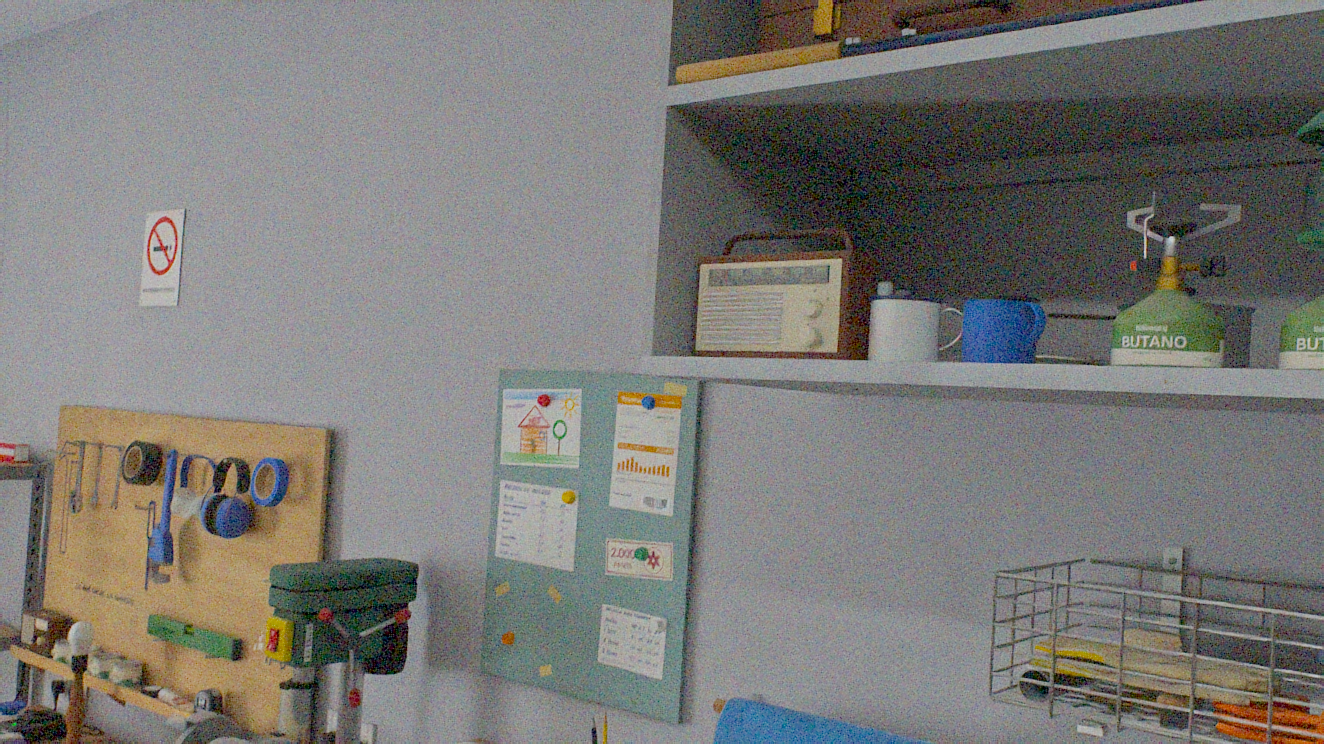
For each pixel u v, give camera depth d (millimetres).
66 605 3429
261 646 2818
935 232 1838
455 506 2475
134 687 3097
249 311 2997
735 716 1881
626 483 2173
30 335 3754
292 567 2303
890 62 1357
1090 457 1668
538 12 2417
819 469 1938
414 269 2607
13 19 3740
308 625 2270
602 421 2220
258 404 2946
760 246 1734
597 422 2228
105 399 3427
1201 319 1207
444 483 2501
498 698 2361
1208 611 1559
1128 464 1635
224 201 3103
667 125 1562
